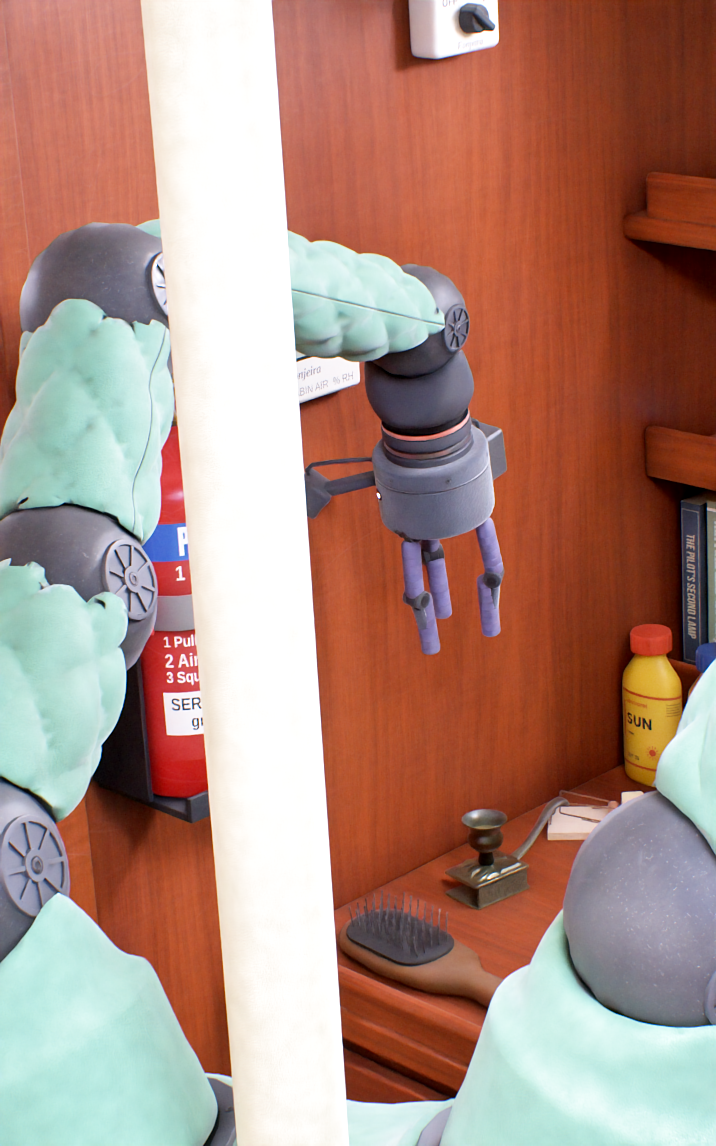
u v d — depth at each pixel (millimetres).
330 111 1863
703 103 2163
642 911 1150
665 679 2176
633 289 2147
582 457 2144
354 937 1949
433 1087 1857
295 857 1141
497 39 1928
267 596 1098
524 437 2087
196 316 1060
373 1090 1876
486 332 2029
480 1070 1221
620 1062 1166
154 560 1723
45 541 1355
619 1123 1166
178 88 1029
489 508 1847
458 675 2088
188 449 1086
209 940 1945
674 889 1147
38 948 1235
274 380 1072
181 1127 1270
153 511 1416
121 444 1408
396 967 1912
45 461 1396
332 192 1880
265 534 1090
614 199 2107
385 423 1834
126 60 1723
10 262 1645
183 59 1024
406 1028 1843
